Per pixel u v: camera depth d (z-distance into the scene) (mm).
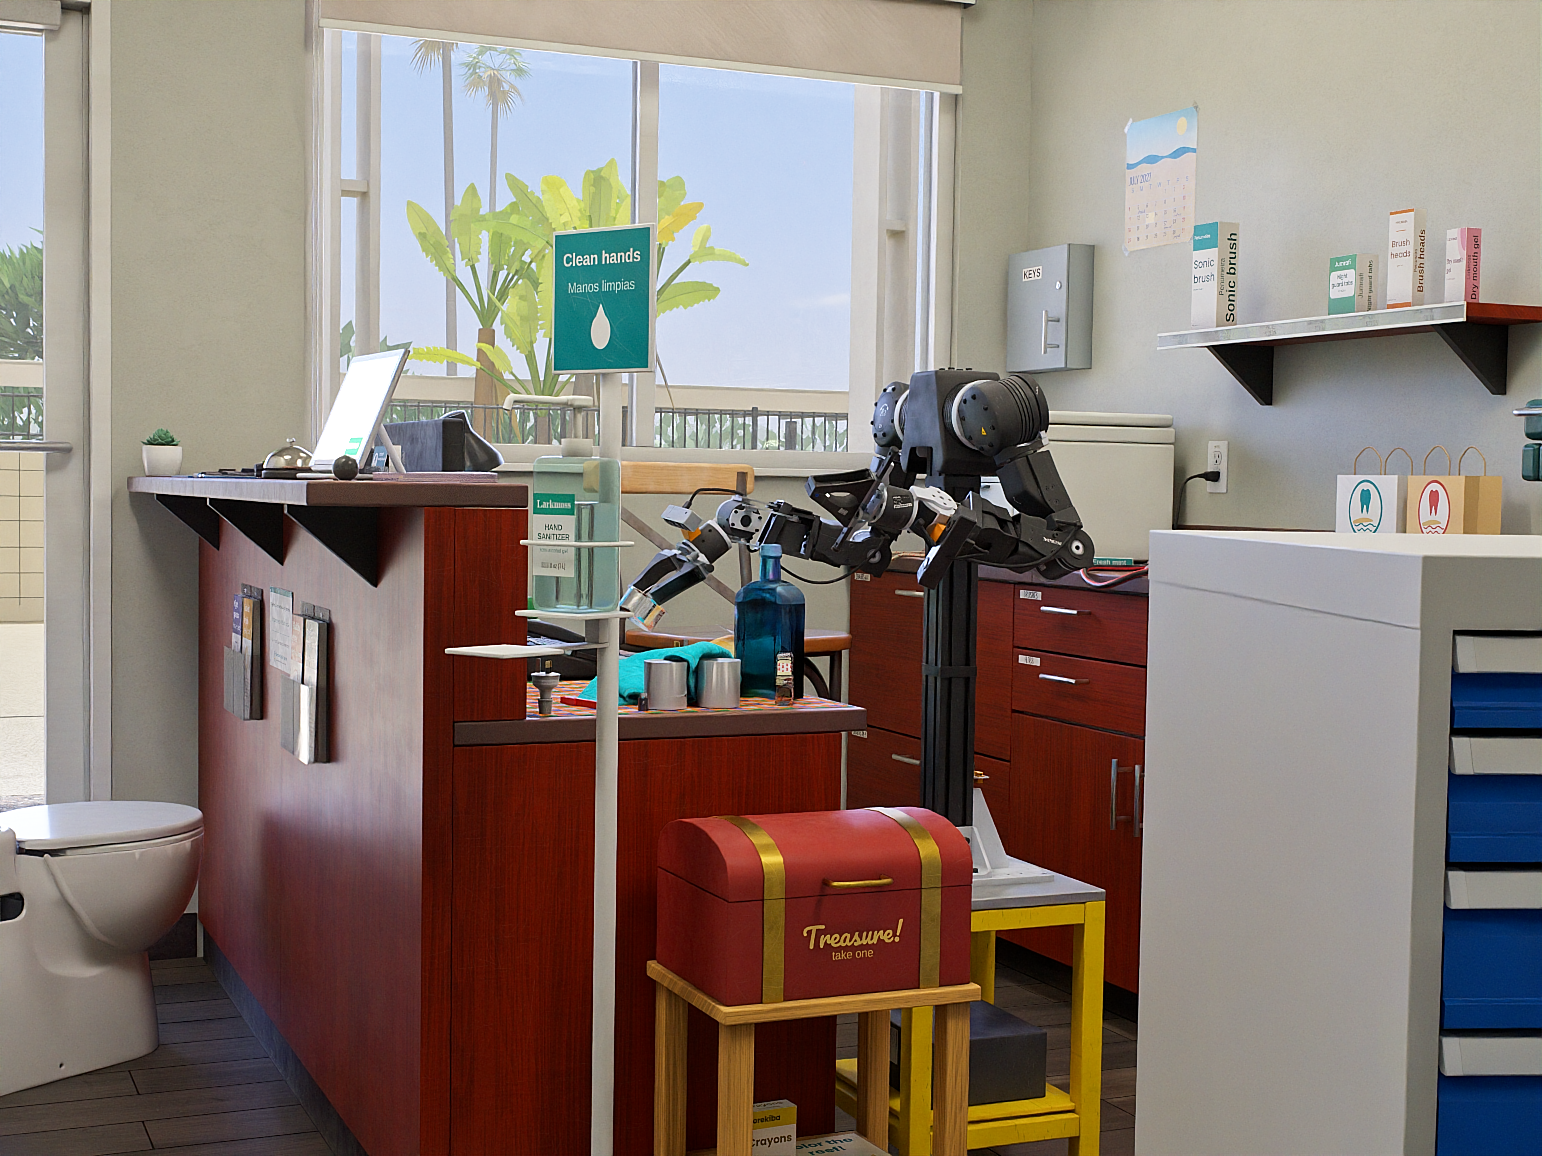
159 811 3813
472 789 2660
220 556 4167
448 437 3360
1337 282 3922
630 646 4206
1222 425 4500
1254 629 1890
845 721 2871
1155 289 4732
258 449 4510
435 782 2640
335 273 7075
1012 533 2855
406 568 2703
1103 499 4499
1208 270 4297
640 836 2757
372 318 7135
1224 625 1984
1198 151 4575
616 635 2553
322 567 3213
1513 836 1511
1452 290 3646
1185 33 4617
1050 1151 3283
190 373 4443
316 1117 3338
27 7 4270
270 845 3657
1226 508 4489
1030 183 5241
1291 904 1776
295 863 3438
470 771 2657
